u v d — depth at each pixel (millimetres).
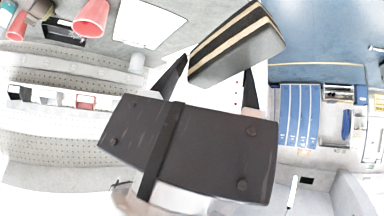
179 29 428
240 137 77
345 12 456
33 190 200
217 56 127
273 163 65
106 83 713
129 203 66
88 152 633
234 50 108
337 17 596
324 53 1329
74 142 569
